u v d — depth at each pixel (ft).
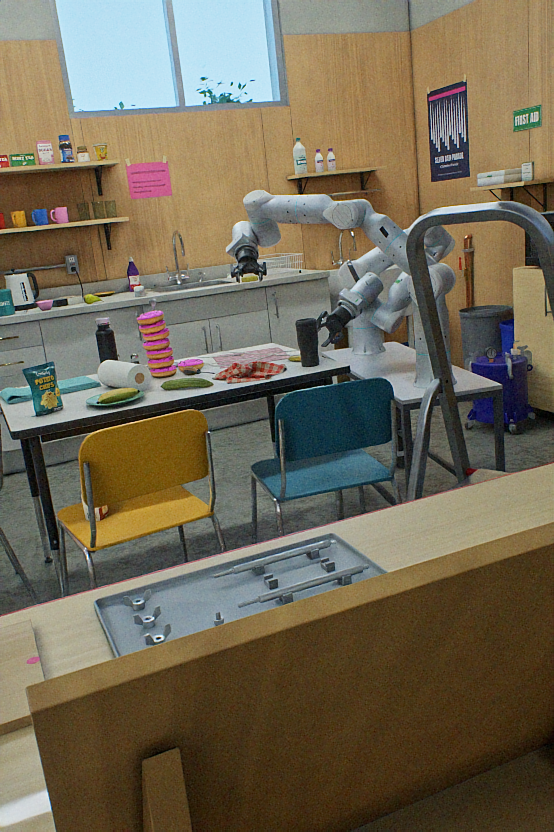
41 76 15.391
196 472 7.514
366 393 7.739
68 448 15.268
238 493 12.457
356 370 10.496
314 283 16.413
